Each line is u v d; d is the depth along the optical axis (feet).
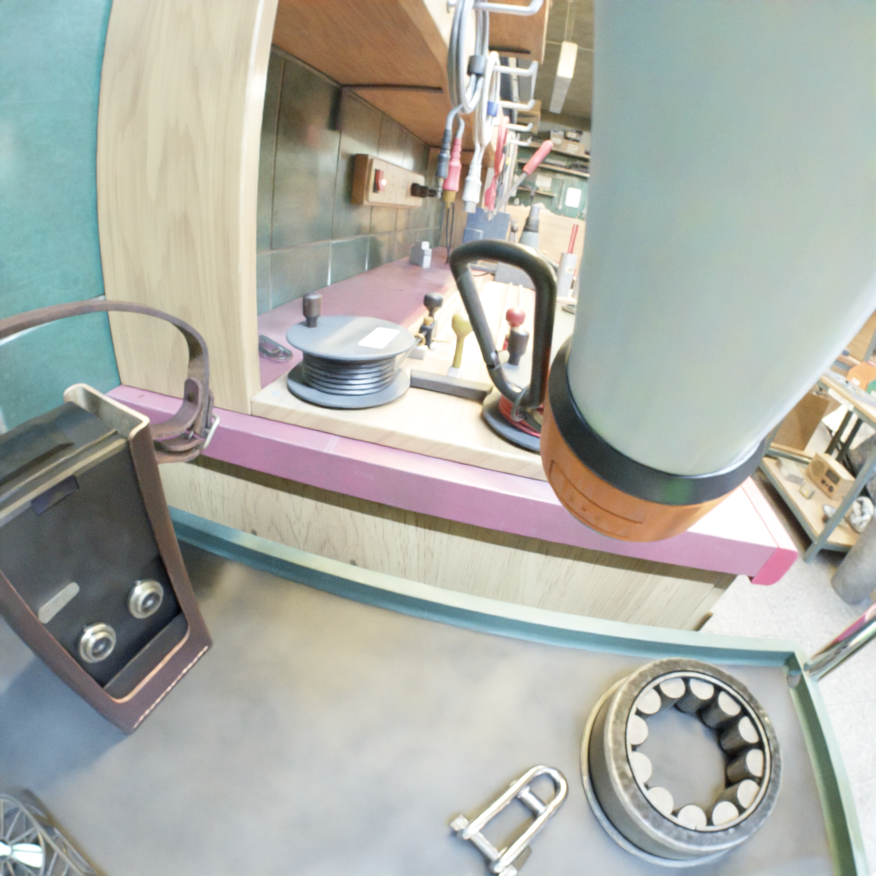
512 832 0.469
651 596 0.993
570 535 0.892
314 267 2.112
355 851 0.420
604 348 0.164
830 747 0.494
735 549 0.830
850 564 4.078
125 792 0.393
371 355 0.894
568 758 0.583
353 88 1.686
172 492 1.150
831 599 4.141
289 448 0.916
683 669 0.660
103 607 0.445
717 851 0.358
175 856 0.339
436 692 0.677
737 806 0.425
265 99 1.222
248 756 0.514
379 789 0.512
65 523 0.356
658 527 0.230
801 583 4.413
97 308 0.390
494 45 3.833
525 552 0.985
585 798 0.518
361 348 0.921
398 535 1.033
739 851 0.391
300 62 1.310
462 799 0.513
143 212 0.743
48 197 0.602
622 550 0.888
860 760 2.122
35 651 0.317
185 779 0.449
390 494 0.926
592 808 0.500
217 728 0.539
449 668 0.724
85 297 0.819
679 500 0.196
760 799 0.421
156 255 0.794
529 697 0.685
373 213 2.727
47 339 0.733
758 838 0.403
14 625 0.288
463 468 0.919
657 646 0.772
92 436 0.413
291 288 1.934
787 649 0.730
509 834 0.466
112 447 0.407
